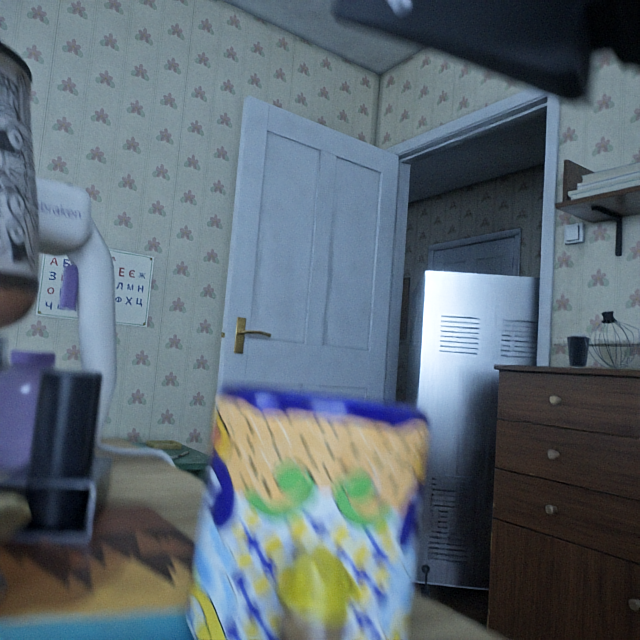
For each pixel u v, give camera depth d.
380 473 0.201
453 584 2.126
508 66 0.163
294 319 2.492
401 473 0.208
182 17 2.458
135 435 2.283
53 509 0.326
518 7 0.158
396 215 2.925
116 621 0.223
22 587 0.248
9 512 0.233
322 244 2.581
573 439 1.552
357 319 2.714
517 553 1.653
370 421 0.200
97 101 2.240
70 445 0.333
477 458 2.165
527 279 2.215
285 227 2.477
